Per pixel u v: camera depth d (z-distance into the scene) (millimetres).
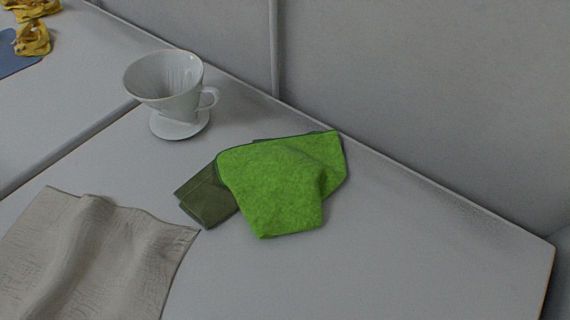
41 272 389
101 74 627
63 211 434
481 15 367
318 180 455
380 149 623
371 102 559
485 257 406
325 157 496
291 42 582
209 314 365
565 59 343
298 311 367
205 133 533
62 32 721
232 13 627
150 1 777
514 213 523
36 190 464
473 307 369
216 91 456
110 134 531
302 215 422
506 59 381
